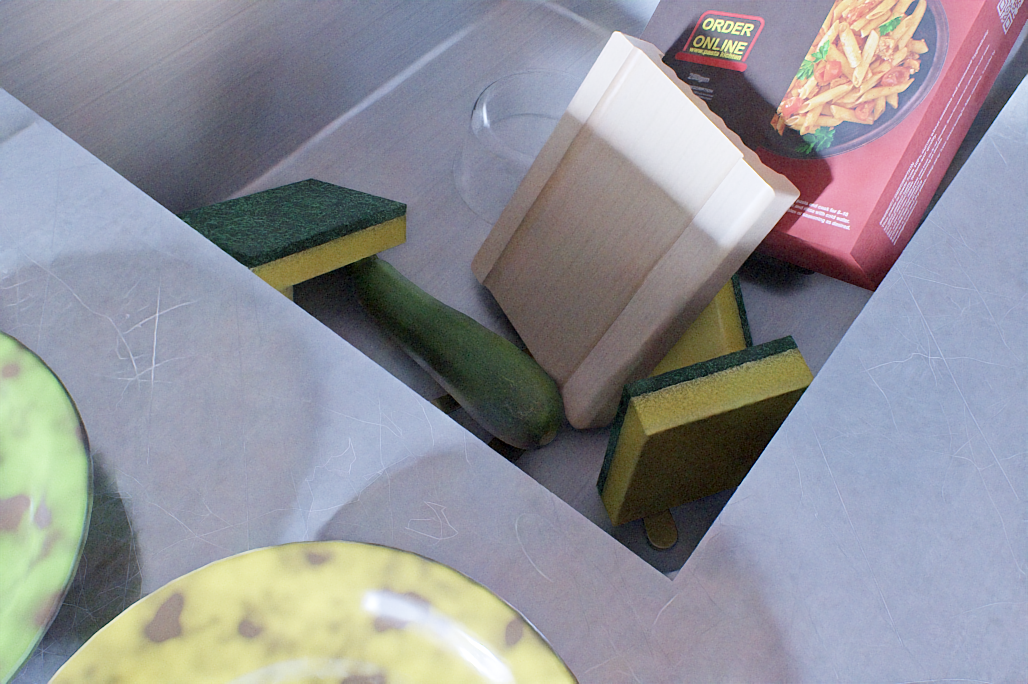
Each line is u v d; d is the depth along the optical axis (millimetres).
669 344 531
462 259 660
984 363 327
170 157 602
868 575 278
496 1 824
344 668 234
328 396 302
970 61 505
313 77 676
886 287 344
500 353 547
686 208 504
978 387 321
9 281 320
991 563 283
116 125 551
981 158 388
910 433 308
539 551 276
